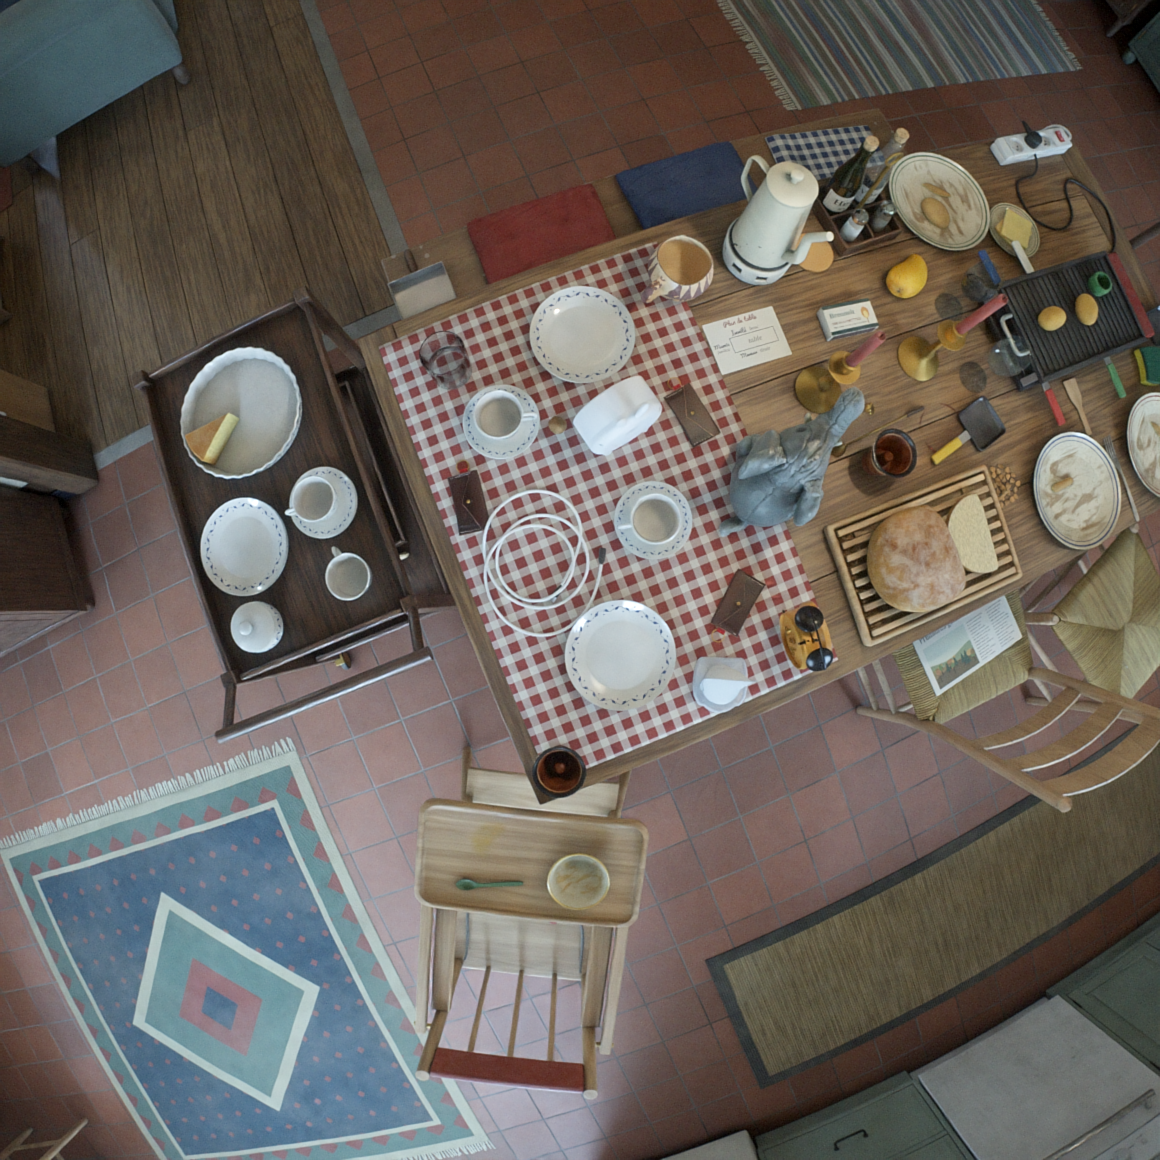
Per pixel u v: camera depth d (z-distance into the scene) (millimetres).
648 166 1517
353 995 1900
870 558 1153
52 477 1756
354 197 2011
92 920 1903
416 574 1701
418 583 1700
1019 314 1132
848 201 1163
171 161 2022
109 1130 1867
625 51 2038
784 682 1203
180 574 1960
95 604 1955
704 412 1213
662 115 2026
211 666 1948
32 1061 1877
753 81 2034
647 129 2023
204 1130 1869
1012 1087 1537
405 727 1942
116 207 2015
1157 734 1046
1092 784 1032
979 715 1945
